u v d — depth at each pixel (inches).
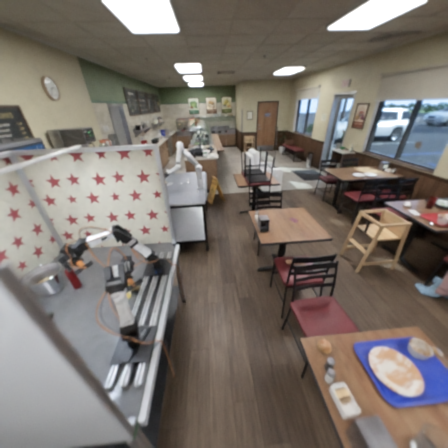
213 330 81.76
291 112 344.72
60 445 30.75
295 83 321.96
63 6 77.45
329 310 66.39
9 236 57.03
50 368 19.92
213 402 61.93
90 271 66.11
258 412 59.60
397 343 46.75
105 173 63.79
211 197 185.82
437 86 125.19
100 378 39.70
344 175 153.95
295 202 183.99
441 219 88.78
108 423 27.92
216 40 124.66
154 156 62.35
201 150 197.56
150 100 327.65
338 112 232.02
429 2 85.20
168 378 67.79
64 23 92.47
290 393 63.24
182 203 108.37
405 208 104.62
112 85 198.00
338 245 127.22
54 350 18.48
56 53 124.84
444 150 124.87
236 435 55.61
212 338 78.96
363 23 100.14
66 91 131.46
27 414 24.60
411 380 40.30
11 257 57.18
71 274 57.03
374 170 161.86
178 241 120.86
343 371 42.52
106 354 43.55
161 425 57.82
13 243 58.02
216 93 406.46
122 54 148.79
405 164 149.76
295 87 322.95
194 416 59.28
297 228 91.33
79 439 30.10
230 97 411.22
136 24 91.32
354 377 41.53
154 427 50.73
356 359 44.41
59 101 124.52
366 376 41.62
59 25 94.43
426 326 80.37
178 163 116.84
